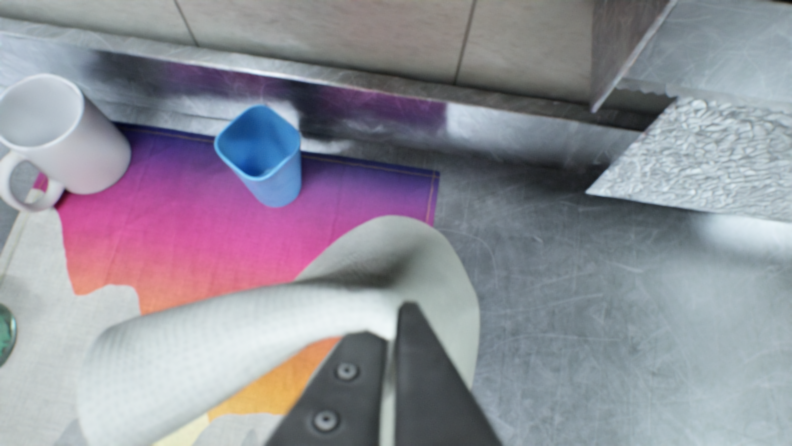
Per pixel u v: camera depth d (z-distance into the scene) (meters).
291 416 0.076
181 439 0.461
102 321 0.493
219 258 0.519
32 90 0.482
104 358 0.102
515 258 0.533
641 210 0.558
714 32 0.270
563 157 0.540
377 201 0.548
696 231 0.552
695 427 0.484
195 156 0.557
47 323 0.491
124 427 0.095
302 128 0.566
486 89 0.494
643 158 0.410
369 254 0.192
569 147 0.520
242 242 0.526
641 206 0.559
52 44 0.487
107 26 0.491
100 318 0.494
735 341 0.513
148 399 0.095
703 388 0.496
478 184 0.560
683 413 0.488
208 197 0.542
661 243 0.546
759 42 0.272
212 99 0.537
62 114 0.524
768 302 0.528
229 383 0.097
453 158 0.570
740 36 0.270
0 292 0.499
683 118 0.355
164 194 0.541
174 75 0.505
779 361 0.508
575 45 0.421
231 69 0.482
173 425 0.100
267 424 0.468
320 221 0.538
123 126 0.566
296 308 0.096
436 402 0.079
